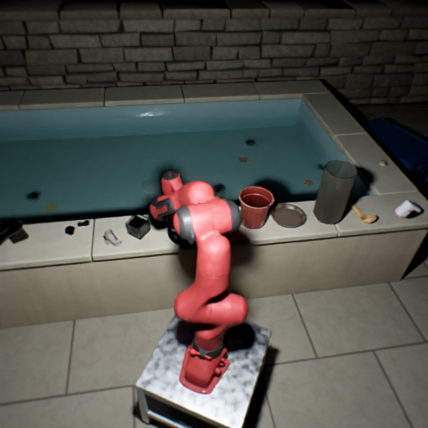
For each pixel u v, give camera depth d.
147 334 2.040
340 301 2.242
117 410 1.753
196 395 1.462
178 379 1.504
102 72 3.474
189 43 3.402
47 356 1.932
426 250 2.571
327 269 2.164
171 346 1.606
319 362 1.958
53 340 1.997
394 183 2.240
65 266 1.808
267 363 1.946
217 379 1.501
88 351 1.958
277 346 2.017
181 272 1.974
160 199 1.568
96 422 1.712
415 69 3.941
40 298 1.925
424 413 1.793
